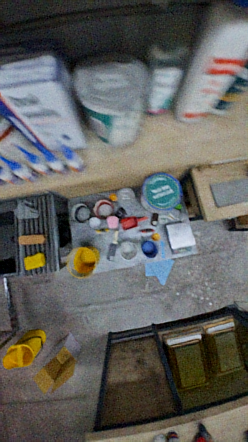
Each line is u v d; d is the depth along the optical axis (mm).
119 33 213
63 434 1273
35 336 1344
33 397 1345
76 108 261
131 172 307
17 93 173
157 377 936
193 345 1219
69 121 233
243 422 603
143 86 205
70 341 1387
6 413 1304
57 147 296
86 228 993
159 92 267
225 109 311
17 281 1576
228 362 1221
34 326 1486
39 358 1424
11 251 1096
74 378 1388
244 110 335
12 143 268
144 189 808
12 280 1577
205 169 865
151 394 831
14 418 1296
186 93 267
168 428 606
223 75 218
